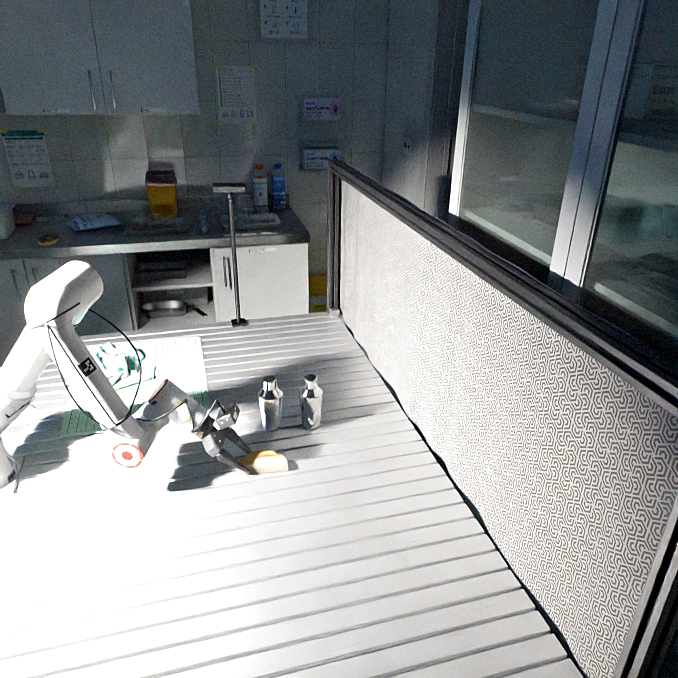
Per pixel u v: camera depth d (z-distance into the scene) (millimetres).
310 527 1426
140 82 2844
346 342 2334
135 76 2828
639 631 882
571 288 1175
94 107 2804
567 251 1176
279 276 3147
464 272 1406
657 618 837
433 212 3066
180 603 1225
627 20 963
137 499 1508
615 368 865
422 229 1507
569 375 1046
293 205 3621
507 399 1271
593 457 1017
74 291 1373
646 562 913
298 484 1566
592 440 1015
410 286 1737
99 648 1131
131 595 1241
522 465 1230
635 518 922
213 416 1851
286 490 1544
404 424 1826
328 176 2332
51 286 1337
